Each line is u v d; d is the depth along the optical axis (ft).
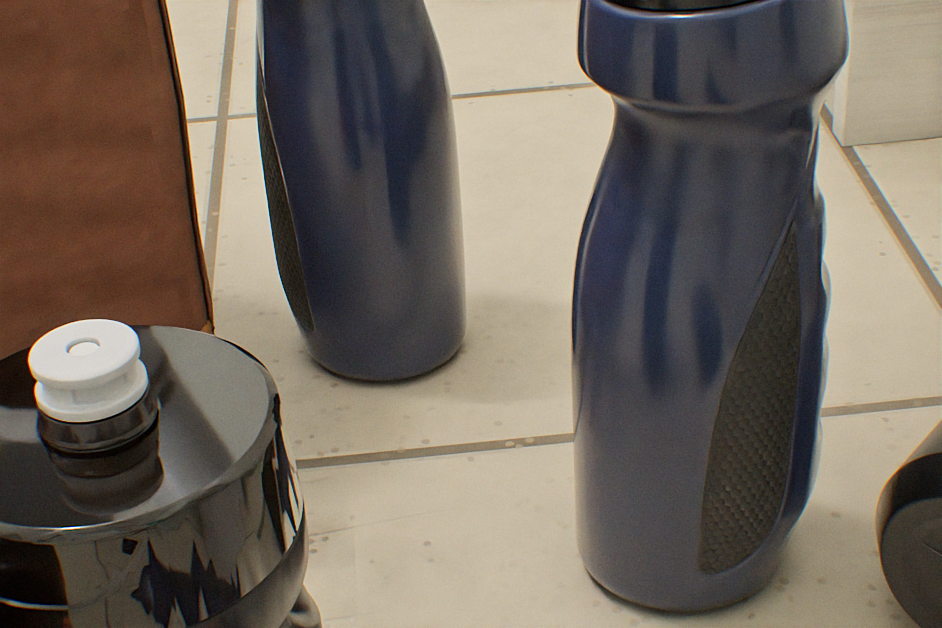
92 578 0.948
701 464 1.566
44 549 0.938
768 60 1.351
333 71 1.862
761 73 1.355
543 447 1.964
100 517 0.943
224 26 3.152
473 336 2.178
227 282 2.335
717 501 1.591
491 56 2.954
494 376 2.096
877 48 2.489
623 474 1.608
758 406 1.540
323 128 1.891
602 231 1.514
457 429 2.005
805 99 1.395
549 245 2.370
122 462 0.986
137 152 1.825
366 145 1.896
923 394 2.008
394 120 1.893
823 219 1.515
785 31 1.346
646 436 1.565
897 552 1.589
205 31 3.136
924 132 2.574
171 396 1.042
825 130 2.627
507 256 2.350
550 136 2.667
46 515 0.947
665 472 1.579
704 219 1.448
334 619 1.732
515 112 2.751
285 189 1.968
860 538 1.790
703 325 1.487
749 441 1.558
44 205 1.765
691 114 1.384
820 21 1.367
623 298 1.508
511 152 2.627
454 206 2.020
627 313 1.510
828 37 1.380
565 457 1.945
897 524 1.572
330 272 1.994
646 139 1.446
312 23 1.849
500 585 1.761
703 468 1.569
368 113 1.880
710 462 1.565
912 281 2.228
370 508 1.885
